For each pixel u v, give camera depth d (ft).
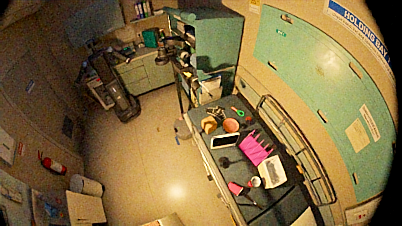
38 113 3.320
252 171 3.137
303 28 1.595
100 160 6.077
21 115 2.148
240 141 3.713
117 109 7.091
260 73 3.782
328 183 1.788
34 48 2.783
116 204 4.697
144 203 4.792
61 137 4.766
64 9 3.241
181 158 6.002
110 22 4.870
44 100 3.881
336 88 1.376
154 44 6.605
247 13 2.984
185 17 2.836
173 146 6.397
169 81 8.595
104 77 4.948
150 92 8.853
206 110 4.461
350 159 1.091
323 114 1.955
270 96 3.716
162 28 7.293
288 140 3.329
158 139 6.684
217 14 3.293
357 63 0.659
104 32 5.118
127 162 6.000
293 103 2.876
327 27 1.044
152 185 5.296
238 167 3.263
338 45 0.964
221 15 3.195
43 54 3.692
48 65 4.283
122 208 4.599
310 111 2.353
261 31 2.808
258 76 3.932
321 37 1.281
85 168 5.761
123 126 7.336
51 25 3.351
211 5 4.314
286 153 3.603
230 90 5.703
